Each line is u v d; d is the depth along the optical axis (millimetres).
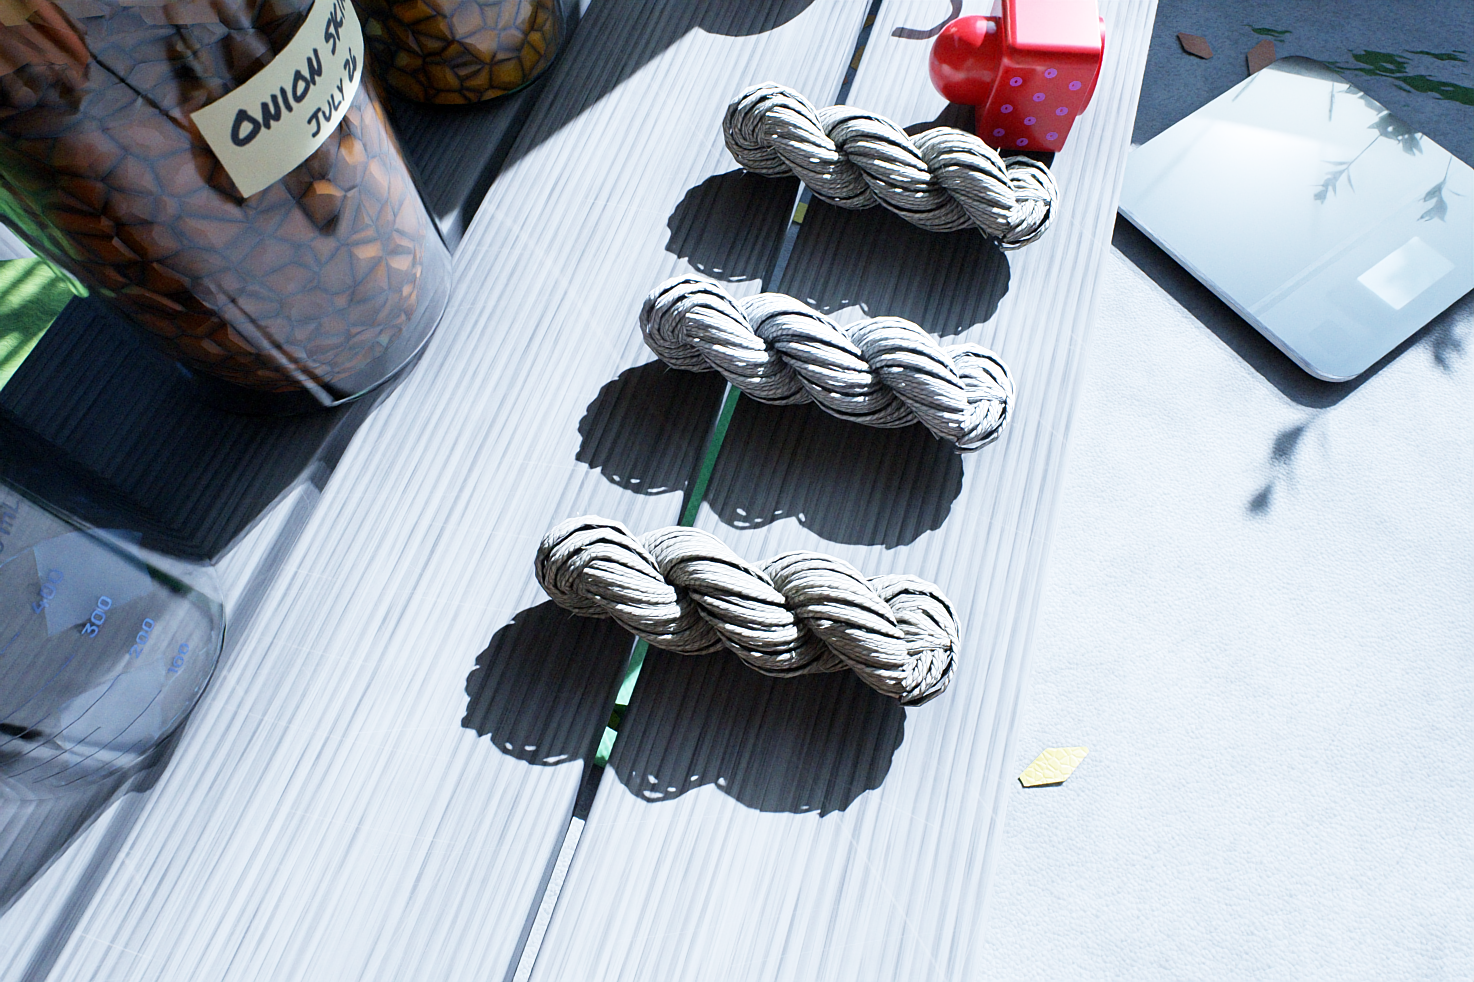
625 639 291
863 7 412
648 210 362
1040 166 341
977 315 342
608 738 683
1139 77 392
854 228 358
